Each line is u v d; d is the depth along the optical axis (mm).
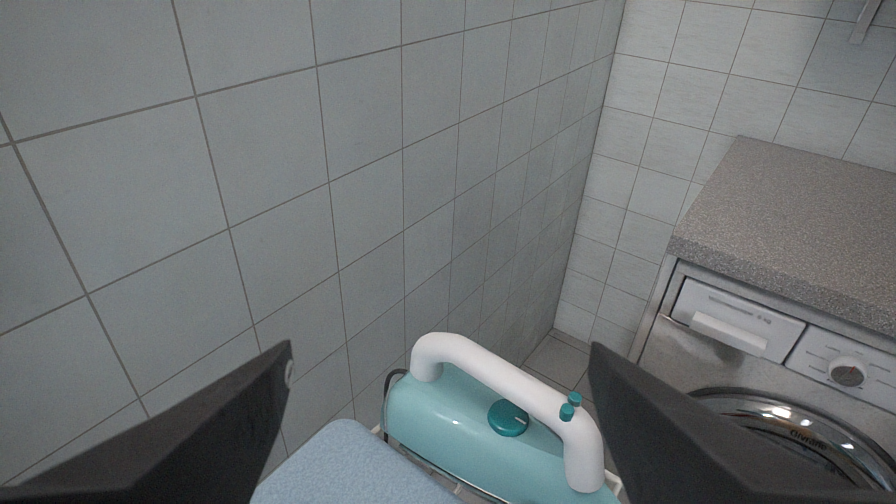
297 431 799
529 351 1797
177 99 448
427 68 722
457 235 997
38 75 358
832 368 763
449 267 1021
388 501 469
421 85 726
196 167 488
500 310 1375
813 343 784
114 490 65
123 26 391
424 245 906
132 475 70
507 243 1231
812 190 993
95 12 372
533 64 987
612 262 1647
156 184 462
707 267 821
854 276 749
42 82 362
